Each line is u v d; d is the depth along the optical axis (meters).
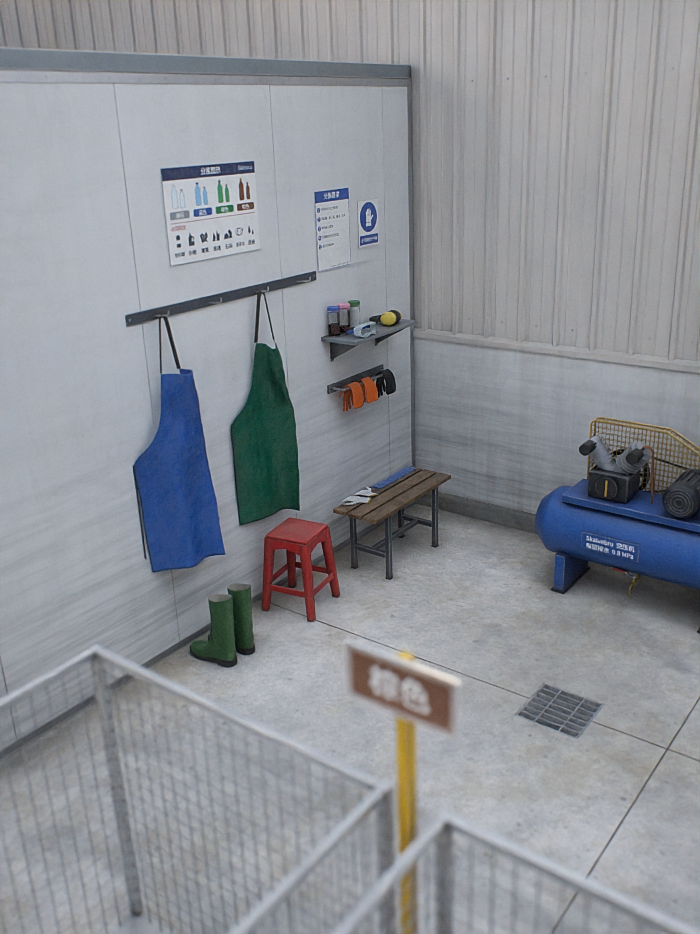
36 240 3.507
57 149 3.507
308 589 4.743
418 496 5.265
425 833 1.796
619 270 4.886
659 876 3.120
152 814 3.490
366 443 5.605
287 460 4.855
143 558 4.275
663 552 4.531
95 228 3.714
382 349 5.553
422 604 4.924
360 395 5.212
